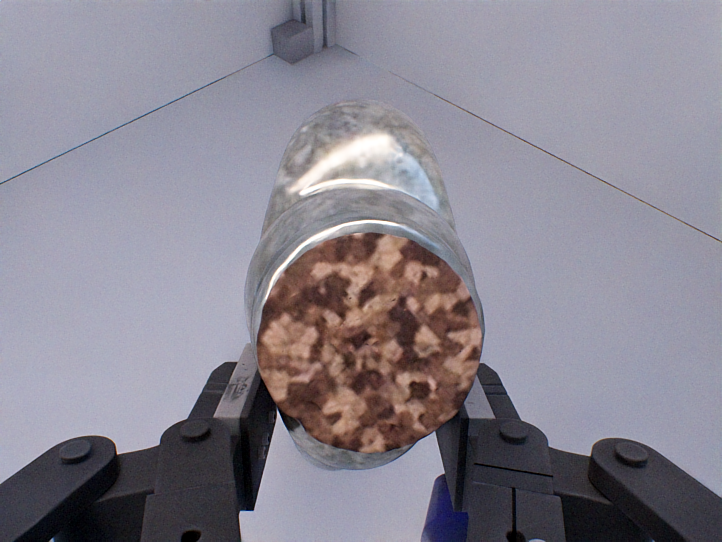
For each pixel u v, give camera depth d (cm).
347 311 5.4
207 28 63.2
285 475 37.6
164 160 58.4
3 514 7.9
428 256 5.3
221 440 9.6
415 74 67.8
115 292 47.2
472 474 10.2
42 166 57.3
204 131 61.7
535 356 44.1
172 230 51.9
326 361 5.4
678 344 45.1
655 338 45.5
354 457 11.6
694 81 46.6
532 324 46.1
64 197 54.4
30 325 44.8
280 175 11.0
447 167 58.7
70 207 53.6
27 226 51.8
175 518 7.2
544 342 45.0
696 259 51.2
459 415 10.7
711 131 47.9
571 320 46.4
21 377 41.8
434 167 11.1
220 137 61.1
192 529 7.0
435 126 63.3
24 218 52.5
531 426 10.1
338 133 11.0
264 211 53.8
